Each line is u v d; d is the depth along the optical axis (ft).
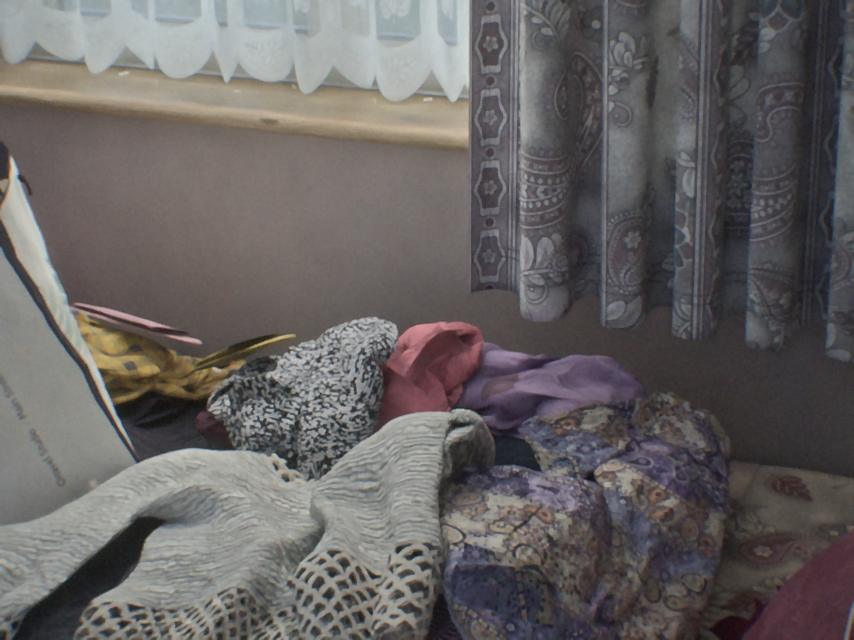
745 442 8.113
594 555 5.959
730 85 7.198
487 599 5.438
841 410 7.855
